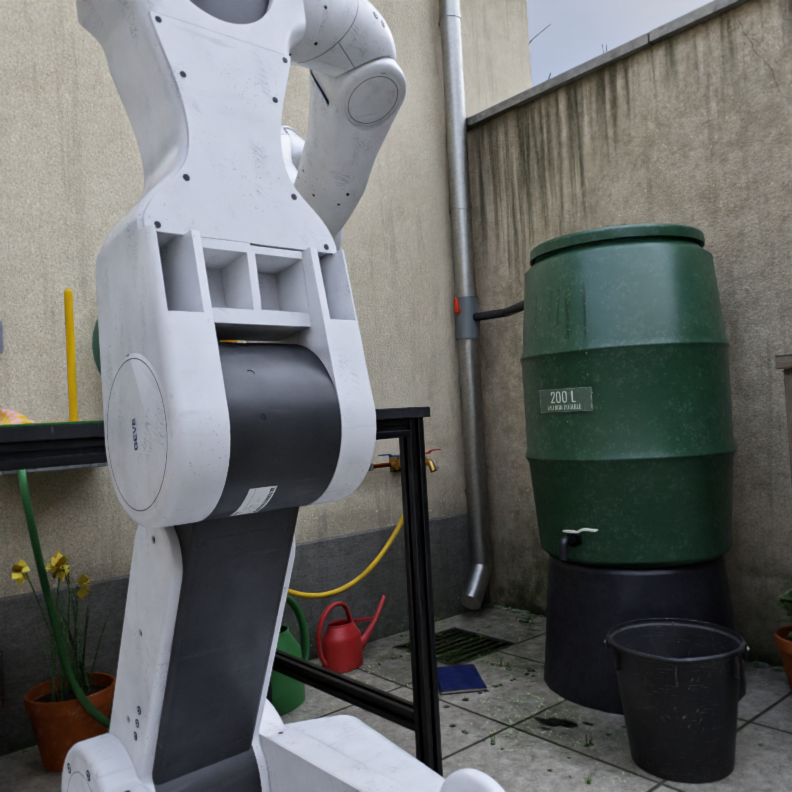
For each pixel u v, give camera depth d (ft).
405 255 8.968
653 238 6.141
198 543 2.079
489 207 9.426
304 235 2.271
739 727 5.653
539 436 6.534
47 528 6.182
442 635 8.478
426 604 4.505
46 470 5.684
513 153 9.101
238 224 2.122
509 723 5.949
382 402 8.606
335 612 8.001
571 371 6.181
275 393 1.999
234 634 2.293
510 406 9.240
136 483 1.980
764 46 6.792
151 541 2.186
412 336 8.969
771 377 6.817
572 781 4.982
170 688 2.214
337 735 3.039
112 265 2.073
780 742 5.375
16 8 6.250
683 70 7.395
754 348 6.929
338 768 2.301
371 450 2.206
